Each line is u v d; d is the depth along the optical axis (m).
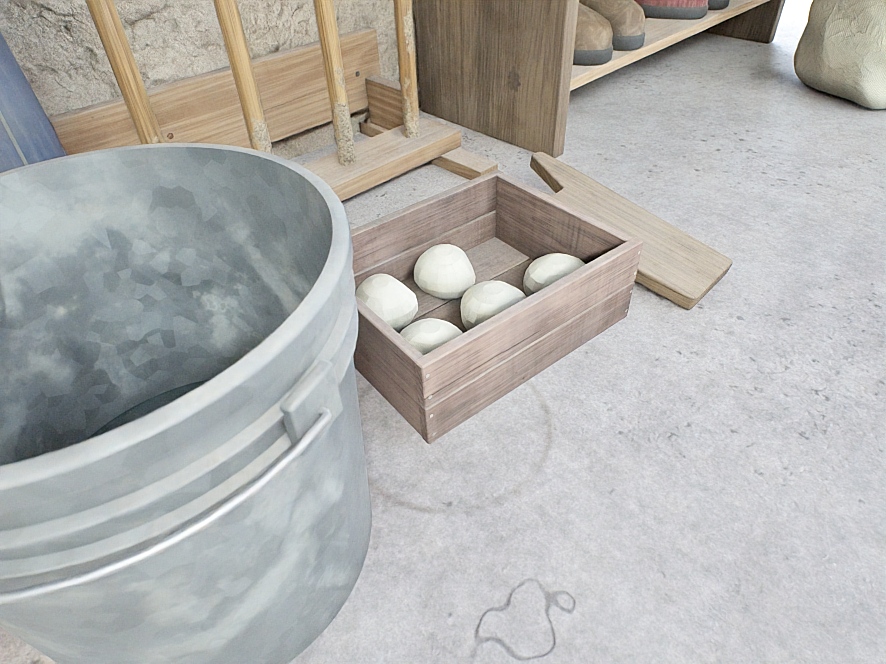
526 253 0.740
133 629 0.297
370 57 0.991
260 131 0.740
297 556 0.340
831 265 0.719
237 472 0.265
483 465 0.520
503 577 0.443
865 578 0.432
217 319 0.492
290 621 0.372
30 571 0.235
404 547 0.465
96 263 0.435
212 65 0.846
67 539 0.235
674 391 0.576
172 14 0.783
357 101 1.013
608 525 0.472
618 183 0.896
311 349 0.279
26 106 0.555
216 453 0.247
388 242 0.665
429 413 0.512
